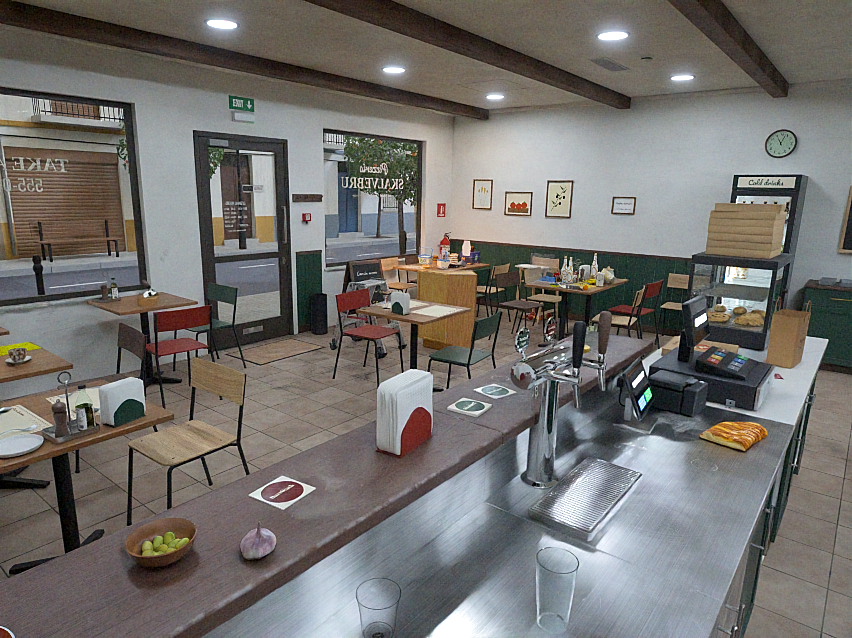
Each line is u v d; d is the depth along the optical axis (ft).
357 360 19.159
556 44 14.829
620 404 7.386
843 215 19.113
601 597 3.881
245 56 16.557
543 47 15.159
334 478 3.971
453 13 12.422
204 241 18.797
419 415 4.455
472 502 4.897
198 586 2.871
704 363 7.734
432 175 27.644
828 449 13.048
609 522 4.772
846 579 8.595
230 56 16.194
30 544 9.047
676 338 10.436
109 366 17.041
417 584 3.974
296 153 21.148
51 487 10.758
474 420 5.028
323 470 4.081
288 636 3.384
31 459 6.752
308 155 21.597
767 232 10.126
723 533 4.648
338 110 22.397
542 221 26.116
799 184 18.103
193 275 18.696
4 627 2.497
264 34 14.417
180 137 17.631
